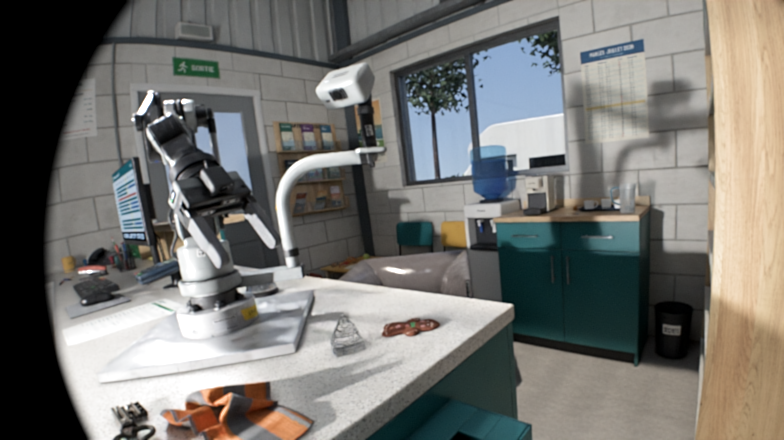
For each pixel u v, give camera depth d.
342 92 0.604
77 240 1.919
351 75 0.596
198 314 0.598
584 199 2.438
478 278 2.671
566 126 2.483
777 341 1.002
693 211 2.087
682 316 1.983
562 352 2.314
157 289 1.106
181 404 0.428
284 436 0.357
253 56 2.834
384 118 3.341
